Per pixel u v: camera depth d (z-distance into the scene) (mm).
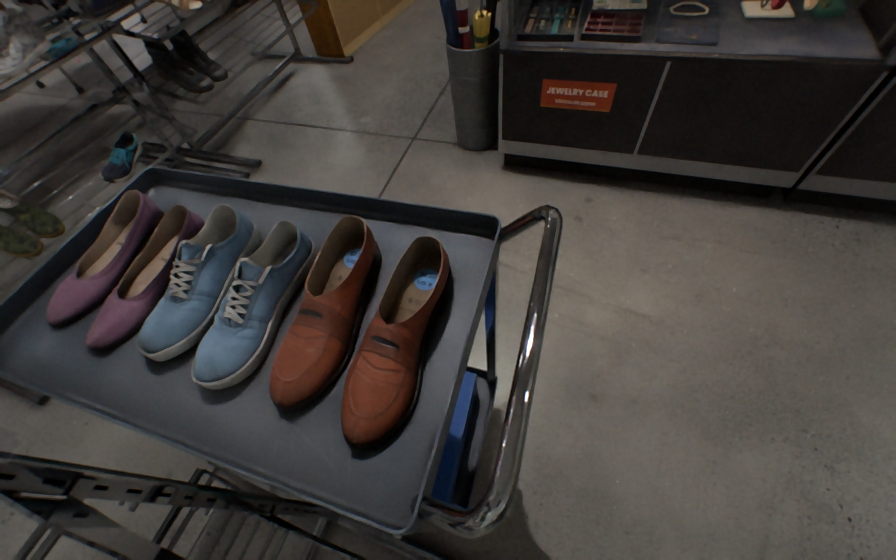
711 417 1121
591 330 1322
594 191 1699
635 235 1533
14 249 1359
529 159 1802
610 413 1160
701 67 1234
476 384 1108
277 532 1085
